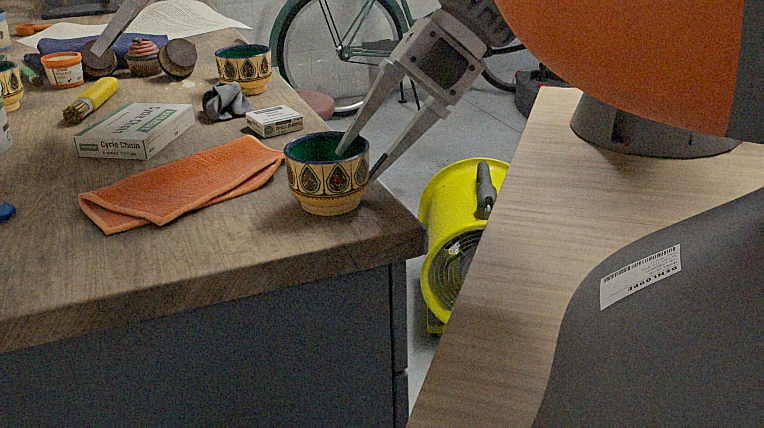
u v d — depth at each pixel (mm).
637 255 297
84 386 622
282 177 793
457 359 562
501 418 501
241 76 1059
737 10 174
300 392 719
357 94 4051
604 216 780
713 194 822
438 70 672
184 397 668
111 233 676
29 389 603
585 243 726
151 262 628
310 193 679
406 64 679
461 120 3611
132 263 627
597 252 708
